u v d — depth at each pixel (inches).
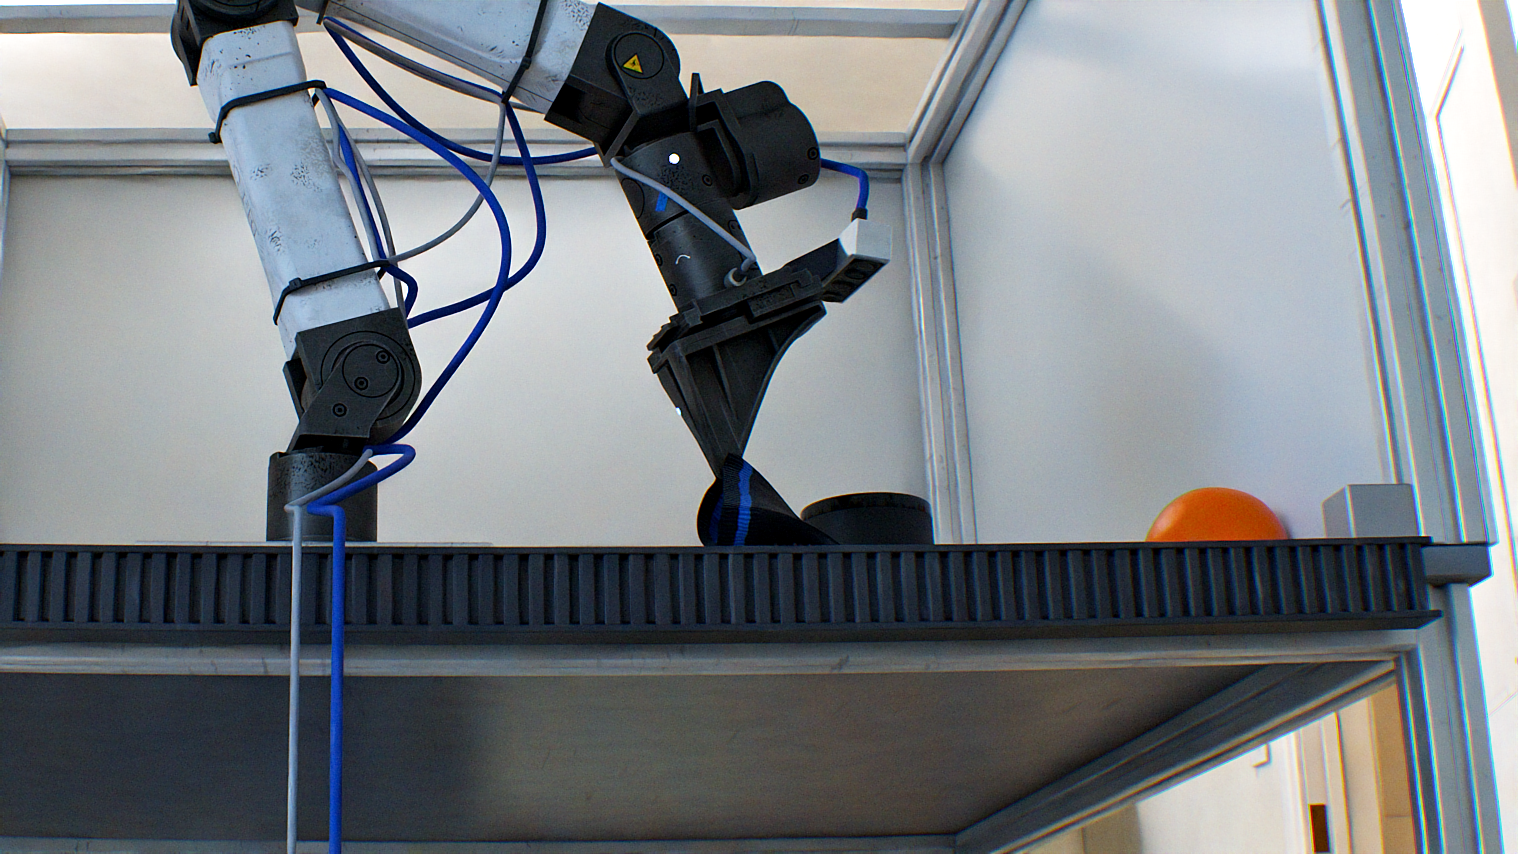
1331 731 157.14
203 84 51.14
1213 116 60.05
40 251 92.64
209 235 93.00
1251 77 57.07
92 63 178.37
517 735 58.93
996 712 56.57
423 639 41.79
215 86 49.95
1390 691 179.35
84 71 179.73
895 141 93.33
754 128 52.11
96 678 51.40
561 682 51.73
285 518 46.50
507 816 75.11
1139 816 195.33
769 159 51.92
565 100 53.35
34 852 81.88
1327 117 48.37
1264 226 56.24
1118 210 68.82
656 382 90.81
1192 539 53.37
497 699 53.80
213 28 49.86
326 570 41.75
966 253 88.89
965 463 88.00
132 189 93.75
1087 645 42.82
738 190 52.39
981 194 86.42
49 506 88.50
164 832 79.87
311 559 41.71
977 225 87.07
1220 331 59.56
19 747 61.39
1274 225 55.53
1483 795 41.68
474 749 61.17
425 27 51.98
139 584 41.48
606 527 88.48
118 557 41.78
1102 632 41.93
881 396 90.70
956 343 89.93
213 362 90.89
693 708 55.21
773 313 50.75
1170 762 58.07
